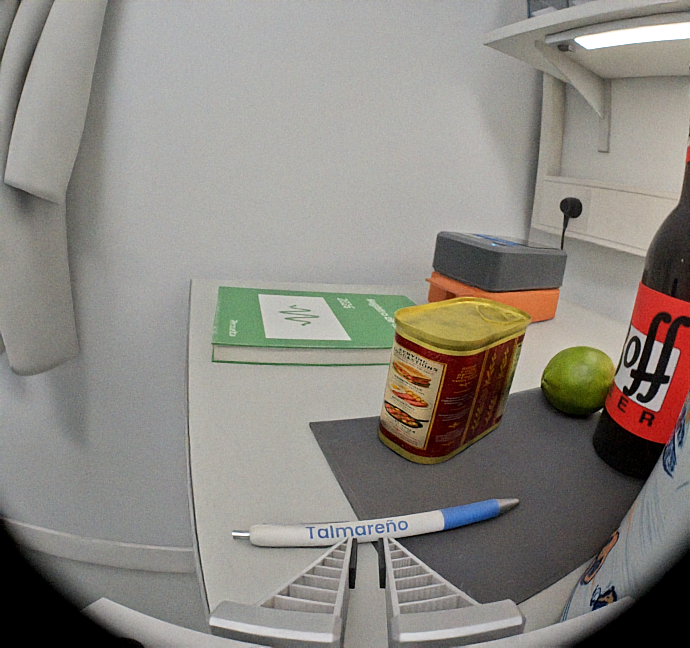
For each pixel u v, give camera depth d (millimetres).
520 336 246
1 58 315
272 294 479
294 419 261
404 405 224
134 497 622
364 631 103
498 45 587
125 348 576
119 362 576
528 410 290
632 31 346
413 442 219
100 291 546
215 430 231
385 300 513
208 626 51
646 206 492
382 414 241
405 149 678
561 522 160
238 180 594
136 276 565
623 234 536
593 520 156
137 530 635
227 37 539
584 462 214
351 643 96
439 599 71
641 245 501
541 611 104
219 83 552
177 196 566
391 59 636
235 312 400
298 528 149
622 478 189
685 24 268
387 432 234
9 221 374
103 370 567
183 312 602
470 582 127
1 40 297
